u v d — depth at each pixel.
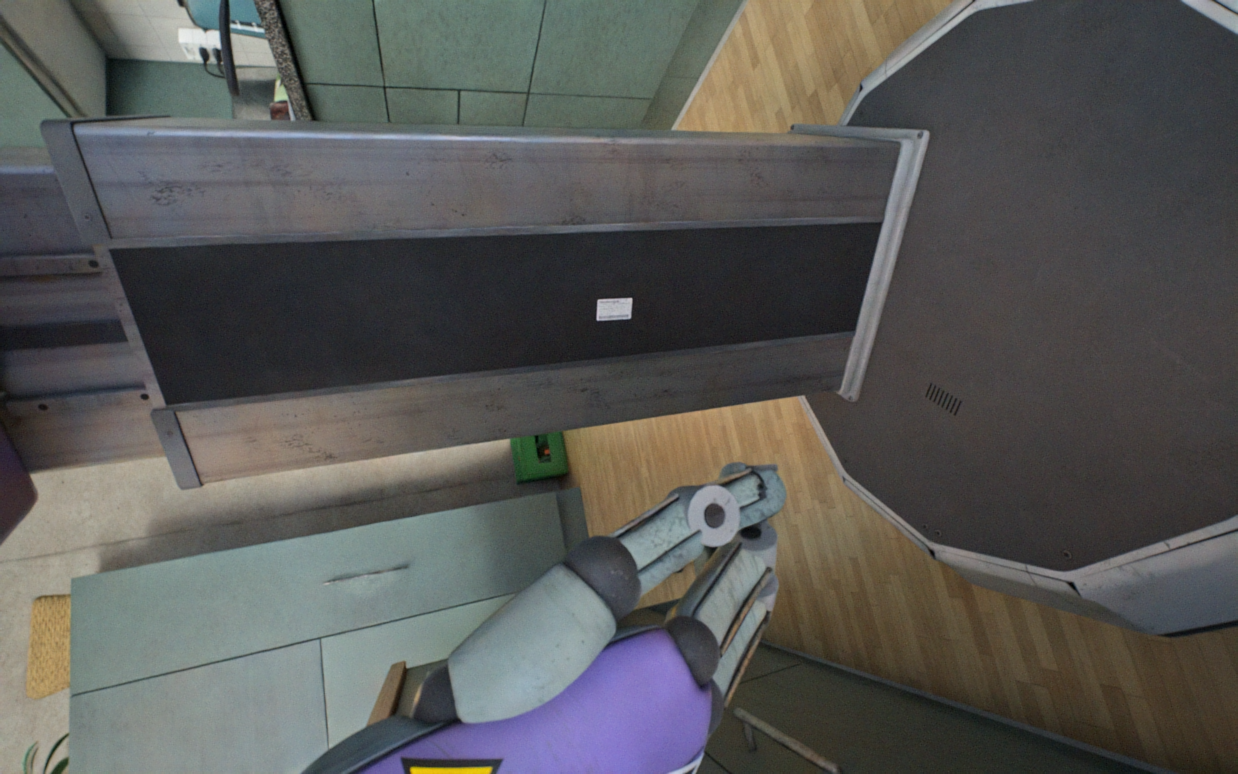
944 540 0.552
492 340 0.474
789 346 0.585
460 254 0.434
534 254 0.453
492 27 1.015
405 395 0.470
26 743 2.545
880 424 0.613
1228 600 0.390
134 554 2.830
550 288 0.470
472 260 0.439
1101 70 0.385
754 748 0.701
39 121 1.318
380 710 1.120
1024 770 0.553
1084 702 0.684
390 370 0.456
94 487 2.856
